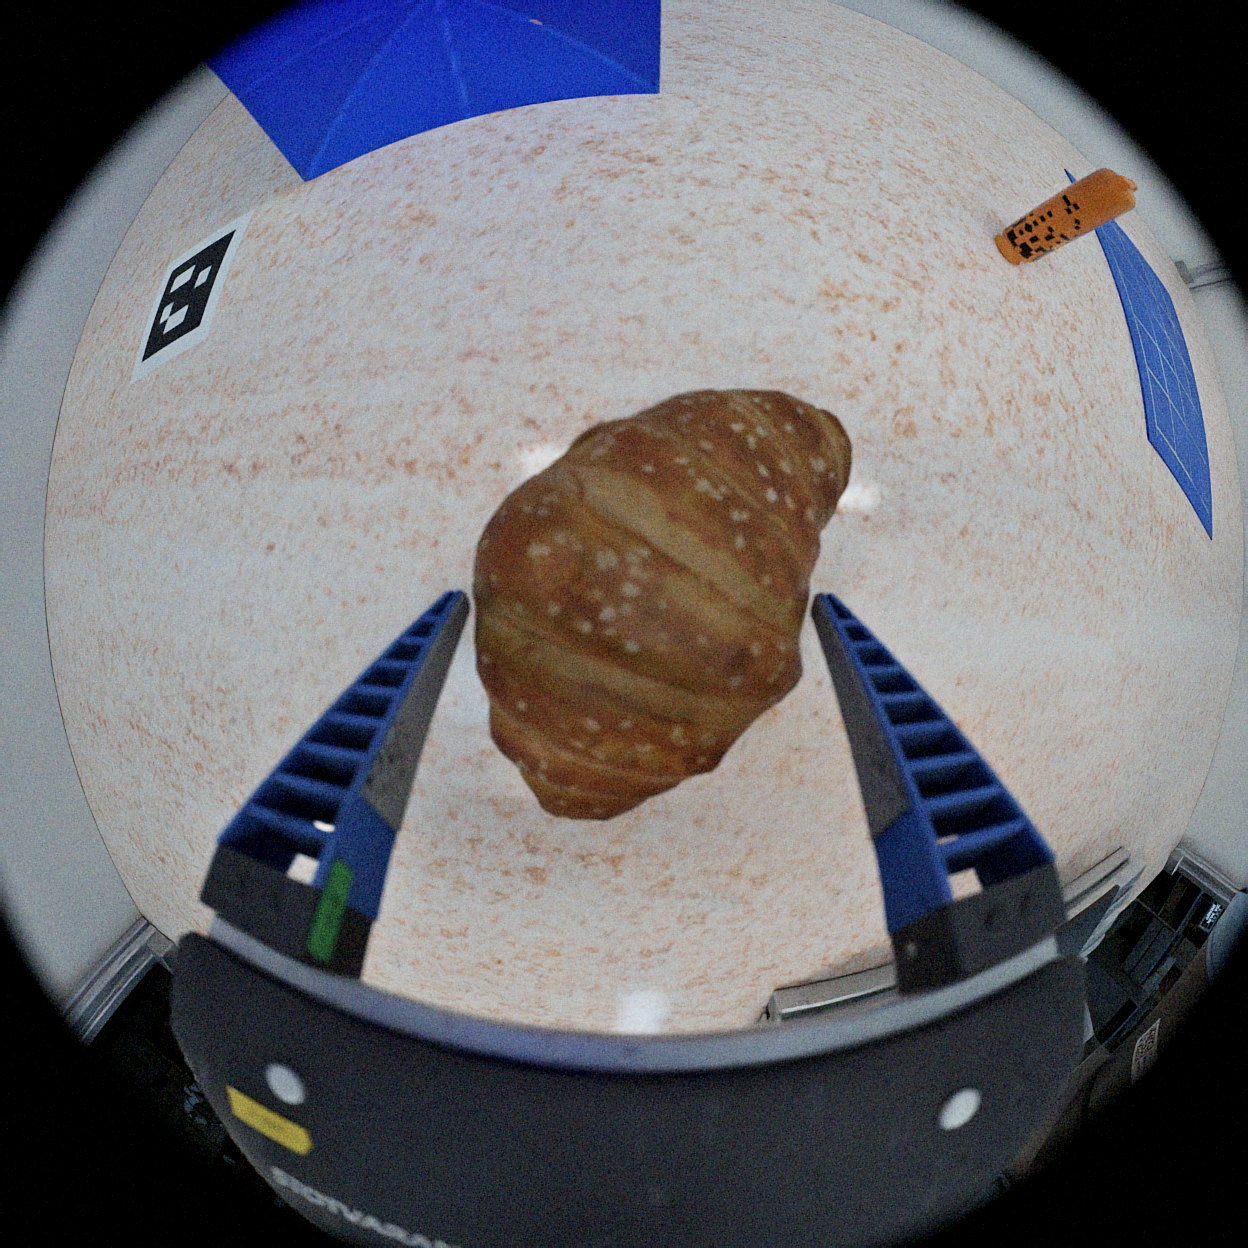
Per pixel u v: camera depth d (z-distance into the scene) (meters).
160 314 0.107
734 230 0.119
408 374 0.124
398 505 0.131
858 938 0.162
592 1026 0.167
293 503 0.129
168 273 0.102
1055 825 0.161
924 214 0.115
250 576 0.132
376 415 0.126
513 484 0.131
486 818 0.146
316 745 0.067
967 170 0.106
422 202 0.113
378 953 0.158
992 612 0.140
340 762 0.067
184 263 0.103
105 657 0.133
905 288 0.122
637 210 0.117
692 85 0.103
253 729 0.140
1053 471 0.133
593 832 0.148
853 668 0.083
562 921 0.154
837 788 0.148
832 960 0.164
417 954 0.157
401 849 0.148
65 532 0.120
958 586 0.139
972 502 0.134
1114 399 0.126
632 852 0.149
